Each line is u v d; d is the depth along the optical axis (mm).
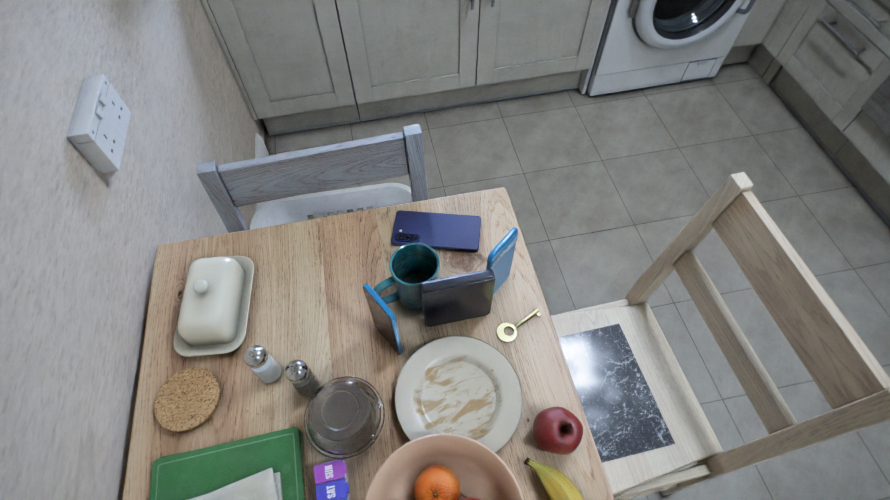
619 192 1936
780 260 797
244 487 698
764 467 1395
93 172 830
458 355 802
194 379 794
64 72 799
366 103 2117
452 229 940
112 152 836
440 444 689
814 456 1406
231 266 856
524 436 744
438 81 2013
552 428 688
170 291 896
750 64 2310
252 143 1930
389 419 763
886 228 1810
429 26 1811
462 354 802
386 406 774
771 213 1861
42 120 725
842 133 1935
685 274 1010
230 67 1790
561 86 2242
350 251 931
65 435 660
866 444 1419
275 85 1895
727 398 1500
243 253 936
